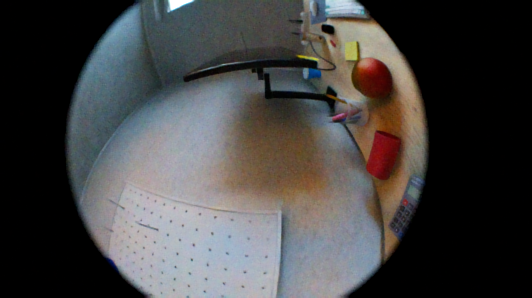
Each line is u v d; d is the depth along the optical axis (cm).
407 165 9.6
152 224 21.1
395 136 14.0
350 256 12.9
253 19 68.1
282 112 51.2
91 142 38.3
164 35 72.8
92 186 29.0
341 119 29.9
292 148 37.6
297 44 81.5
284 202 26.7
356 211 20.5
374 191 22.0
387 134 16.6
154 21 55.0
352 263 11.2
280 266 16.4
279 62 21.6
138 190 27.9
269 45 87.0
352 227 18.1
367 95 18.8
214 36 82.0
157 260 14.4
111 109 56.6
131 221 20.4
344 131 40.3
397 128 13.2
